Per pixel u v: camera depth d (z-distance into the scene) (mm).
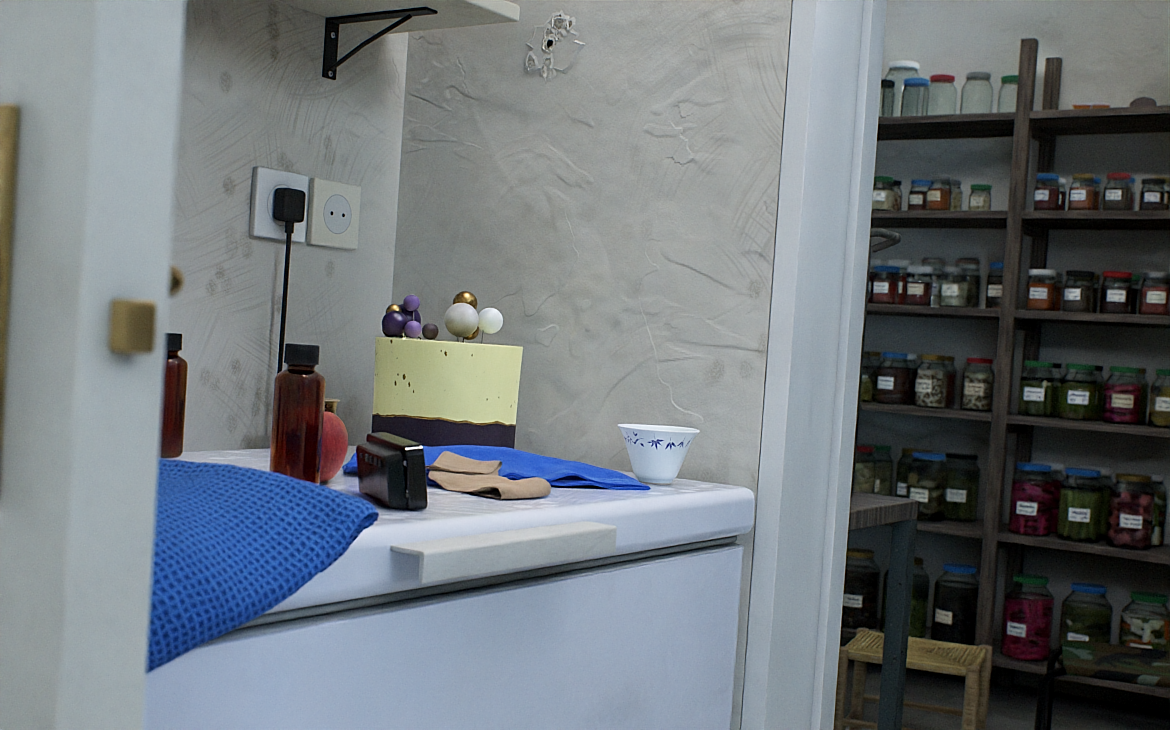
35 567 501
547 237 1714
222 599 840
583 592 1234
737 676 1554
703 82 1589
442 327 1810
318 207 1720
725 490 1462
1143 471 4218
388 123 1832
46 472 499
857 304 1635
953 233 4569
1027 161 4123
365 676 1001
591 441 1672
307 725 955
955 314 4223
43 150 501
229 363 1634
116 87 495
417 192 1838
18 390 508
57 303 496
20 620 506
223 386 1629
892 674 2109
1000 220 4210
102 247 495
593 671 1258
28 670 503
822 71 1535
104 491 504
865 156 1623
